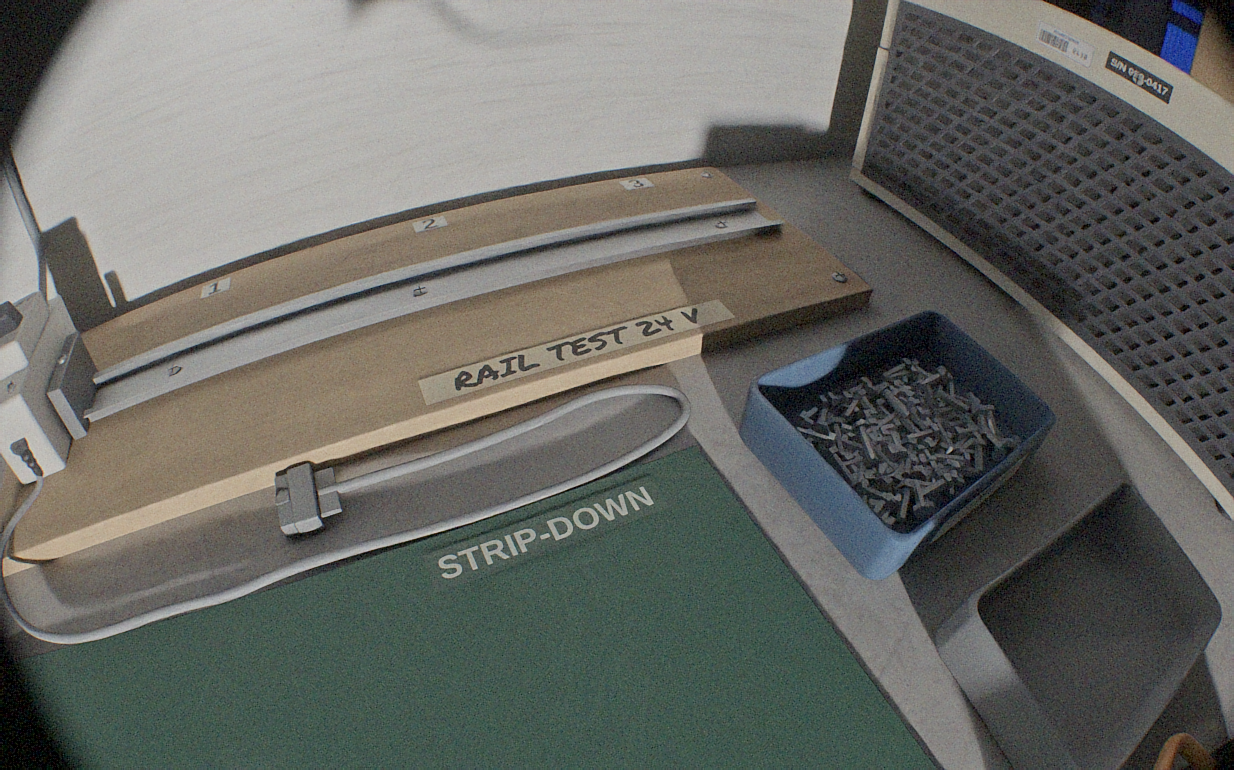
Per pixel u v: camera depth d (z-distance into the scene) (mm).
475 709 166
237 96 256
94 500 182
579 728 166
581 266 319
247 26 232
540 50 336
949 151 361
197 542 193
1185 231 223
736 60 404
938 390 261
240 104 261
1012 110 302
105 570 173
